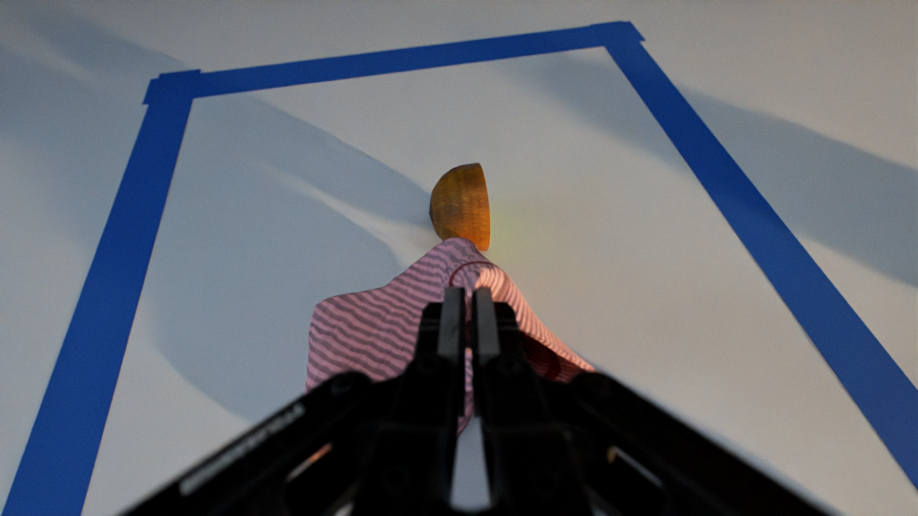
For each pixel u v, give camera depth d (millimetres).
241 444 69
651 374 213
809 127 316
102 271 249
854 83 345
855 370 213
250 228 266
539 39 384
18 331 229
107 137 315
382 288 237
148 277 247
